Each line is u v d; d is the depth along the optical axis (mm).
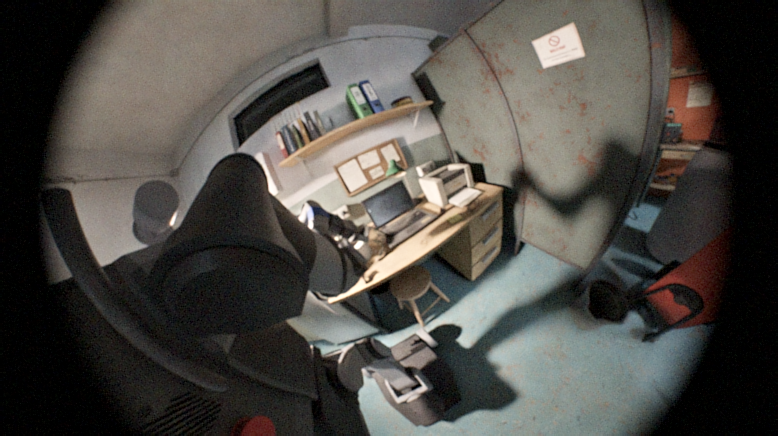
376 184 1178
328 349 784
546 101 213
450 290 1063
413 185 1280
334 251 198
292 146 724
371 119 843
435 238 721
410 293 789
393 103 905
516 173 695
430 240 726
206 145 435
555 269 471
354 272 243
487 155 892
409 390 277
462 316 772
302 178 979
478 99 642
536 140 415
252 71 420
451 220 771
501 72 334
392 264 687
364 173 1114
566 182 301
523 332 326
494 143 763
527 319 383
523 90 299
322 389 69
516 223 854
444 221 811
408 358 519
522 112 403
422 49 891
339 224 515
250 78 450
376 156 1108
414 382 280
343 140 1009
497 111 573
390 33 720
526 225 742
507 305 606
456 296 975
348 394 86
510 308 565
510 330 413
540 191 531
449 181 913
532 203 632
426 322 874
